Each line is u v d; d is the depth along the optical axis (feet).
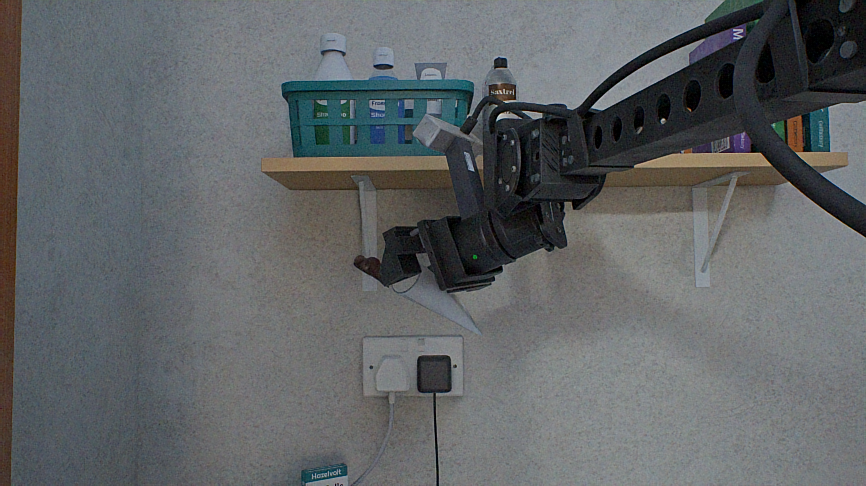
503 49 3.268
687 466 3.160
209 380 3.173
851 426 3.174
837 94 0.818
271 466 3.152
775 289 3.209
